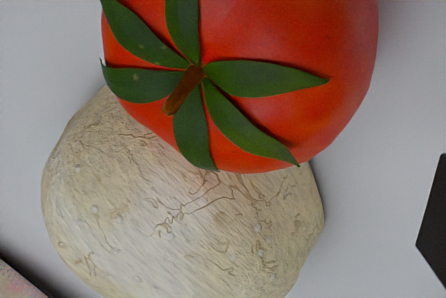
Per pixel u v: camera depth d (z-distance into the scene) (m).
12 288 0.289
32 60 0.216
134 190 0.170
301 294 0.234
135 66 0.138
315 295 0.232
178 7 0.123
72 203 0.180
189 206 0.169
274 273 0.182
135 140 0.172
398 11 0.154
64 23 0.200
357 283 0.219
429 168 0.178
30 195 0.267
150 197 0.170
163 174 0.169
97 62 0.205
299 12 0.121
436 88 0.162
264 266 0.178
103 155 0.175
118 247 0.177
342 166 0.191
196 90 0.136
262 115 0.131
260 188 0.175
